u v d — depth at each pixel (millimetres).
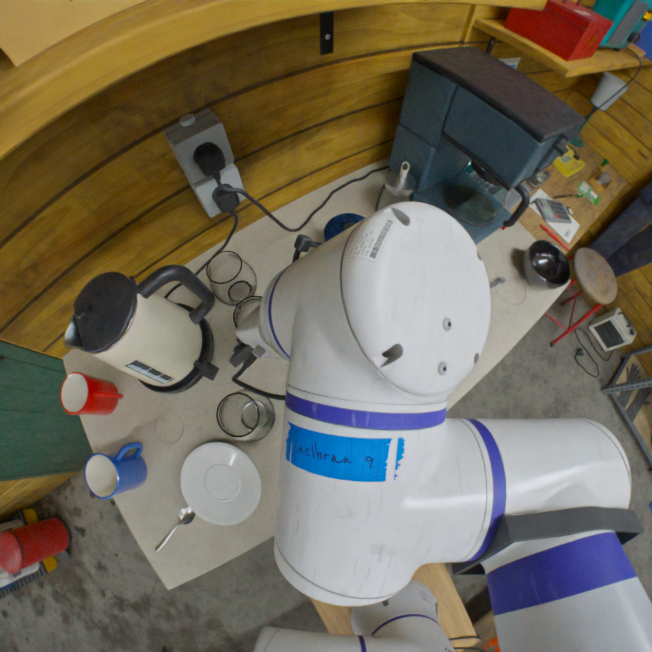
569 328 1268
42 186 255
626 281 1191
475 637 416
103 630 897
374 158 660
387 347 112
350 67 390
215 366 471
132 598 988
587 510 104
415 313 118
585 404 1316
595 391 1338
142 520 414
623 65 409
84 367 508
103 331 301
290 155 506
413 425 128
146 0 101
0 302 313
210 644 927
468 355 135
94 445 456
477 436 149
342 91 431
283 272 216
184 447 463
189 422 478
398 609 395
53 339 458
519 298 554
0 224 243
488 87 315
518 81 334
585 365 1392
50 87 72
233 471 445
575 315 1499
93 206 334
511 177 370
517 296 556
